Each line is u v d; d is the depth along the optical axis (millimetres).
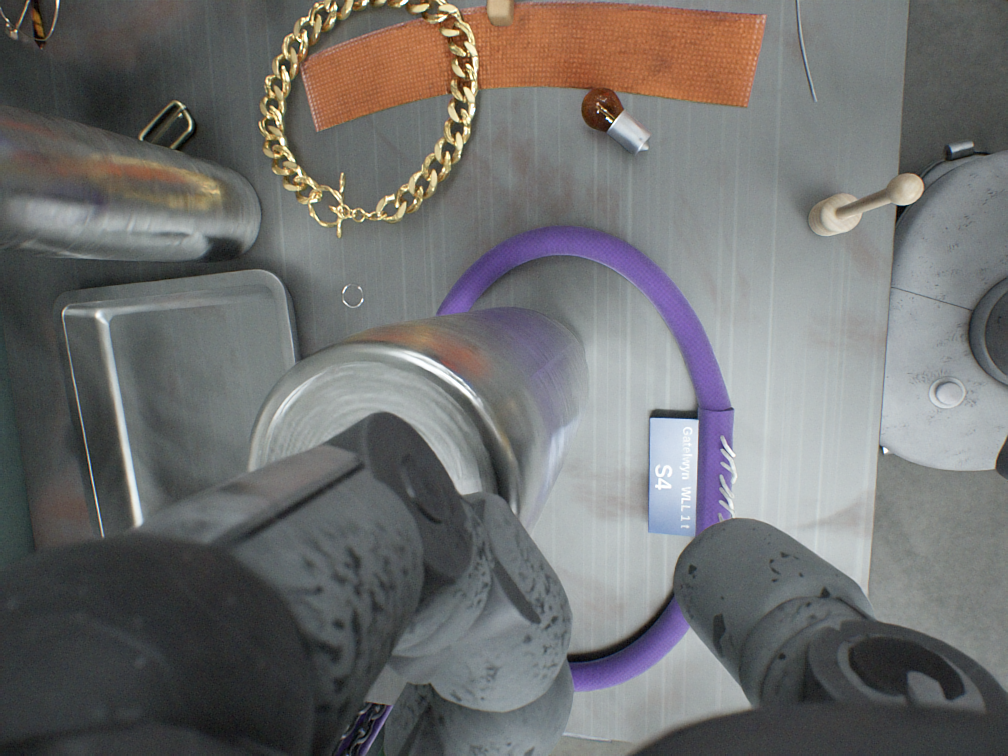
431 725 89
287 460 55
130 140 316
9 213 251
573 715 410
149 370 448
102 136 296
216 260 396
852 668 76
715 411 339
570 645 403
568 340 233
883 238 324
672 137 342
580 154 355
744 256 342
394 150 381
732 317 348
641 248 354
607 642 396
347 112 384
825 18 315
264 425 129
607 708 403
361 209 378
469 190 374
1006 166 803
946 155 939
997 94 1004
